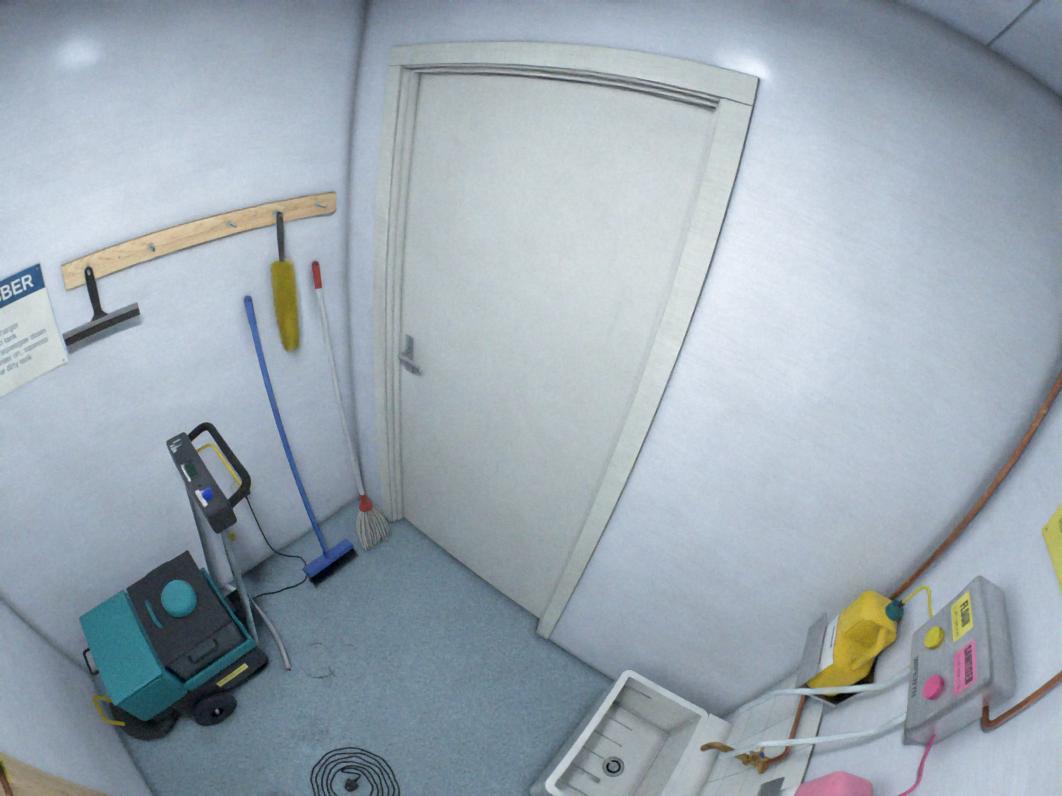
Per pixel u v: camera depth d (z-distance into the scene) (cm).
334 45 102.5
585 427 125.5
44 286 64.5
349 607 171.5
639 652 142.9
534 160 101.5
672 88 70.4
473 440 158.3
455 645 166.7
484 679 155.5
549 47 79.0
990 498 53.2
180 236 95.1
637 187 89.7
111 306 85.6
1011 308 43.7
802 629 96.9
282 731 117.1
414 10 93.2
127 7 46.3
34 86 37.6
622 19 68.3
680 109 76.2
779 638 102.9
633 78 73.8
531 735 136.9
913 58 38.8
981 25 22.4
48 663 69.3
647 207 90.4
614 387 114.6
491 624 178.0
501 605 187.0
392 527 213.1
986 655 28.4
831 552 85.4
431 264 136.8
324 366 168.2
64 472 84.1
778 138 63.1
